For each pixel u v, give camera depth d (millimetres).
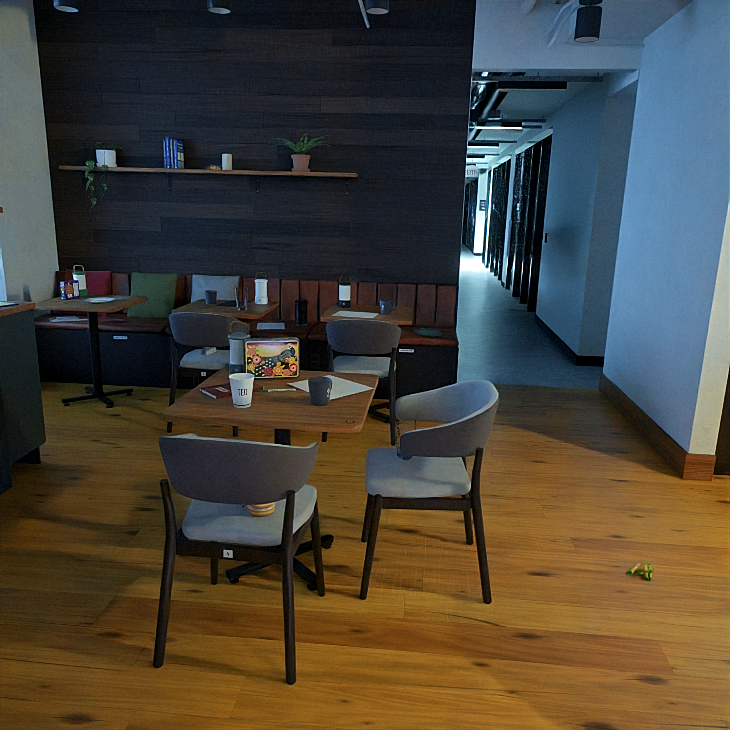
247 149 5269
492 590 2560
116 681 2032
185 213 5441
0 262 4918
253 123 5216
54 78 5279
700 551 2904
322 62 5058
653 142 4483
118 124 5318
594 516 3203
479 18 4883
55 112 5343
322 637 2256
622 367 4909
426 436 2304
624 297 4944
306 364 5034
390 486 2391
